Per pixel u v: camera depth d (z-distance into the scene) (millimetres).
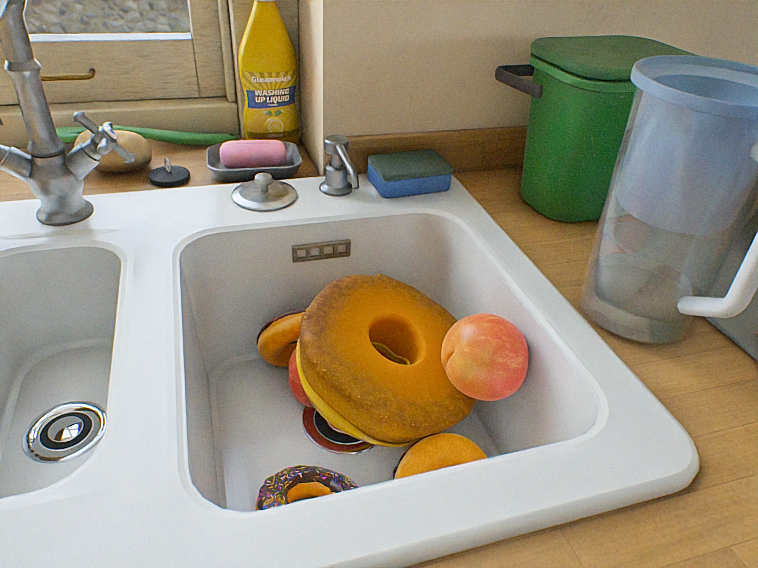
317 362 534
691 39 821
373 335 636
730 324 554
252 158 745
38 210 633
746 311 572
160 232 622
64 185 604
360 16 672
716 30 825
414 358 616
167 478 377
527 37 747
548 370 527
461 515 367
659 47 676
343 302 598
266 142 769
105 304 635
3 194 694
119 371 453
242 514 362
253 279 680
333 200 703
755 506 399
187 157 809
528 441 571
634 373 501
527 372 562
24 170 594
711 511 393
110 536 343
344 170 707
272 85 776
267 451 621
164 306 520
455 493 380
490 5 709
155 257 583
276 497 520
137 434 404
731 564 363
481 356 521
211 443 590
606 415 444
